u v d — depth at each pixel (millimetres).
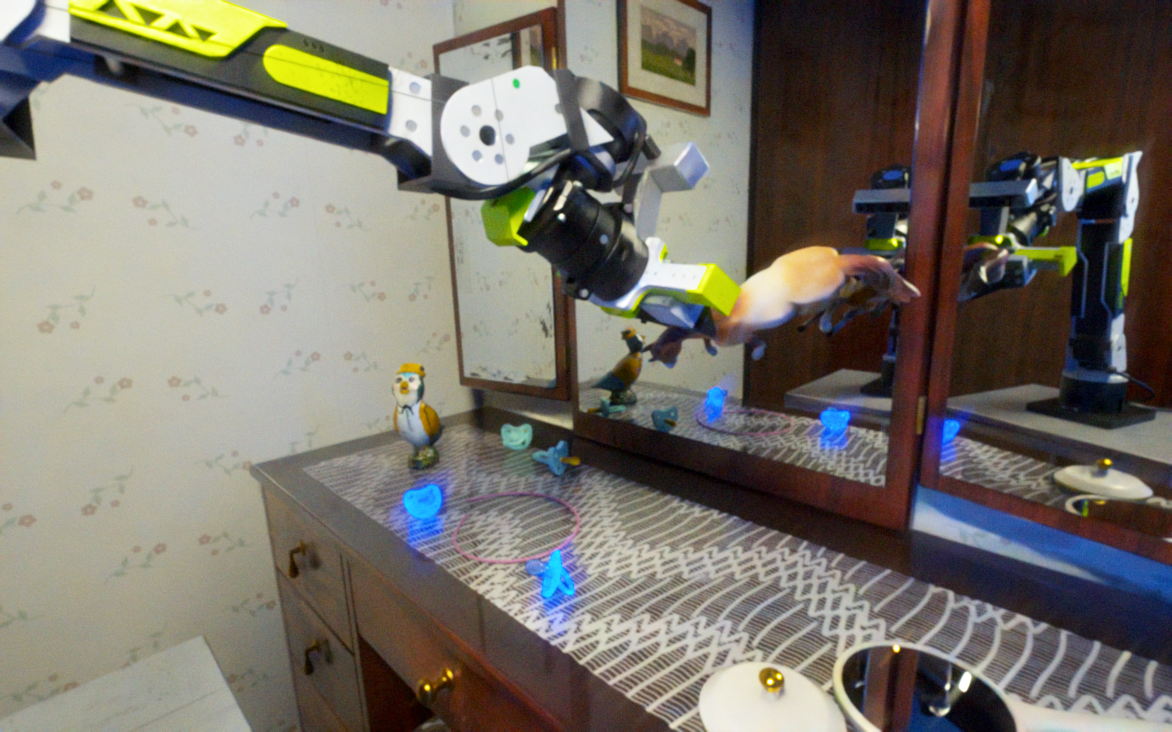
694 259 743
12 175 715
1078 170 450
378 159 1040
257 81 259
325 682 838
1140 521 449
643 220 428
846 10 566
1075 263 460
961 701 380
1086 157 445
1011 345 506
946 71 521
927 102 535
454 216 1031
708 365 756
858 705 379
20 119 265
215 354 896
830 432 653
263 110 310
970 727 360
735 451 754
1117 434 453
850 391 629
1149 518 444
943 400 565
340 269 1017
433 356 1173
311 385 1007
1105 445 460
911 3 527
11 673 774
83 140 757
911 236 564
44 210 739
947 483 573
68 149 748
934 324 565
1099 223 444
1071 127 450
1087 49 436
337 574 709
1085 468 473
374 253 1057
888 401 602
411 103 302
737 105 664
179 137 829
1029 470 508
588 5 794
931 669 409
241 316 915
